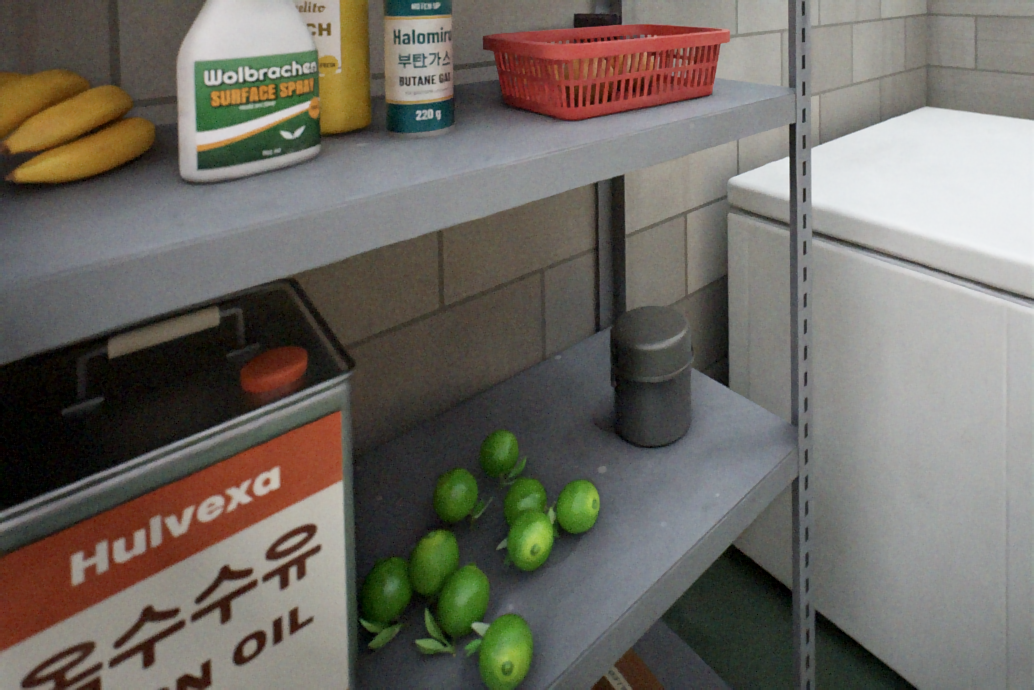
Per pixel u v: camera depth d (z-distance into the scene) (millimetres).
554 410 1047
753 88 984
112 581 446
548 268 1212
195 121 533
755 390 1399
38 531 422
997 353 1045
